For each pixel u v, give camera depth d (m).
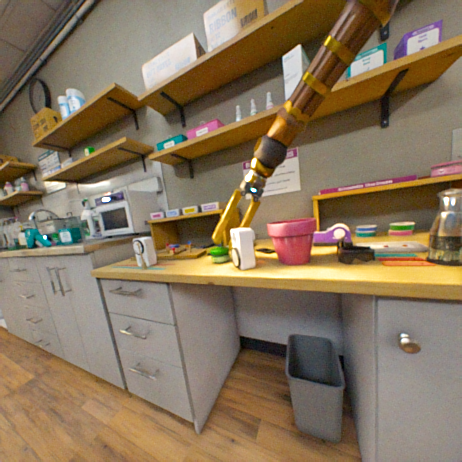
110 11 1.205
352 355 0.705
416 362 0.380
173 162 1.164
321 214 0.901
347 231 0.634
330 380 0.884
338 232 0.637
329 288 0.397
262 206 1.021
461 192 0.350
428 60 0.546
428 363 0.371
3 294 1.564
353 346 0.673
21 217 2.464
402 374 0.395
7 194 2.140
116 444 0.797
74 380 1.180
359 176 0.807
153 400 0.861
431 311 0.353
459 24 0.612
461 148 0.662
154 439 0.796
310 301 0.983
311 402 0.695
